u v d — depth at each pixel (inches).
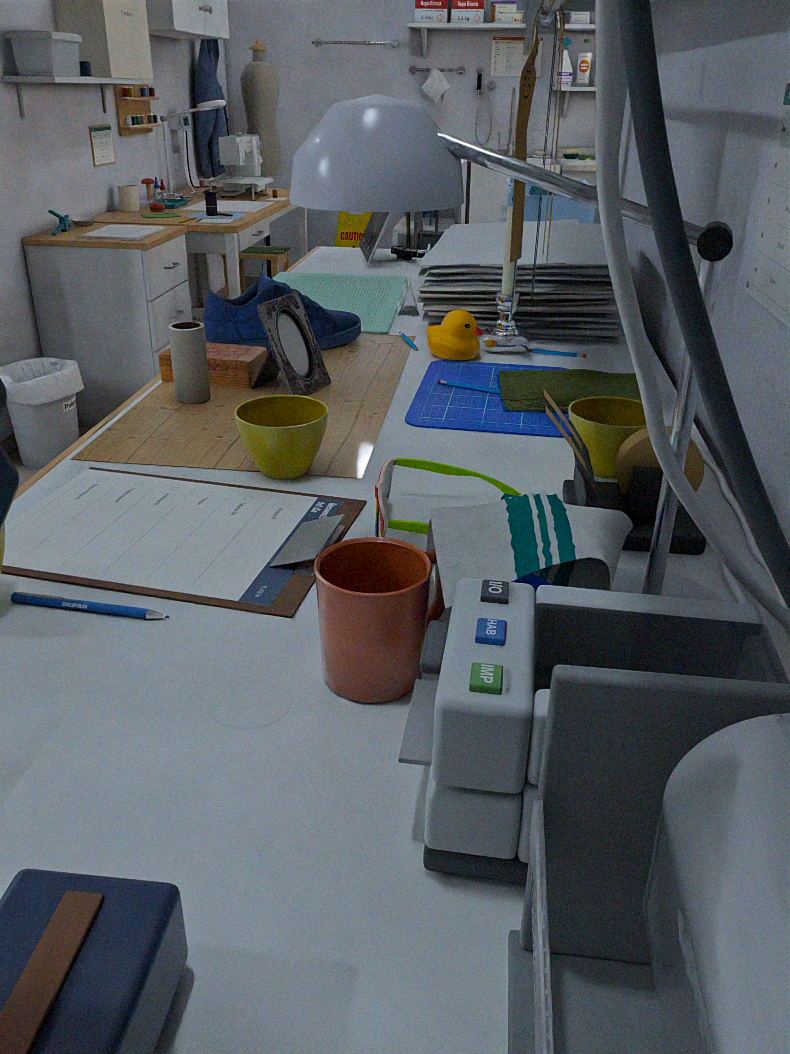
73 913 14.85
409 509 34.78
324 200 22.17
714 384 9.93
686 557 31.55
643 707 13.76
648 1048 15.03
